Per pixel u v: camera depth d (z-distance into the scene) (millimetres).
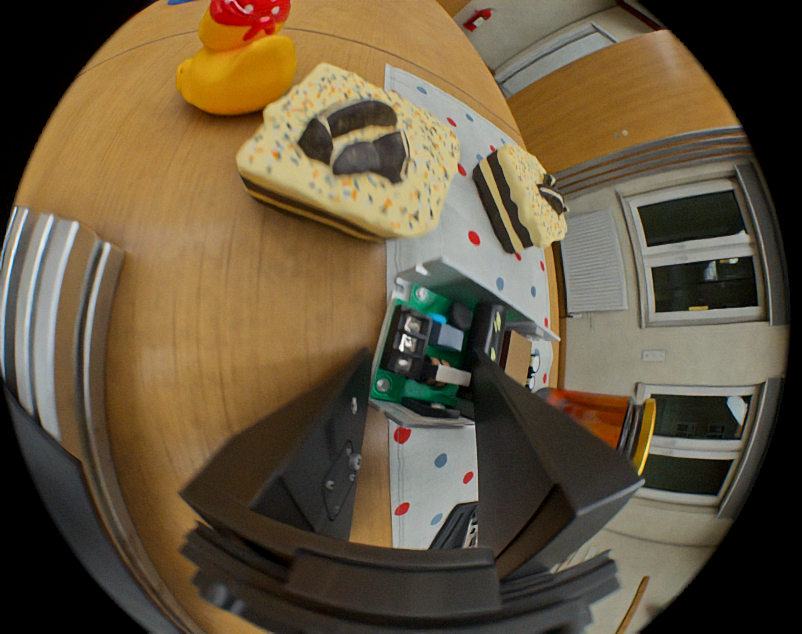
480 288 98
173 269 64
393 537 107
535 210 125
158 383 59
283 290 89
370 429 106
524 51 1352
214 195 72
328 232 100
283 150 51
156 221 58
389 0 139
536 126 1322
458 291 109
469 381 96
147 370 56
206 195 70
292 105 53
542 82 1072
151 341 58
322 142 52
